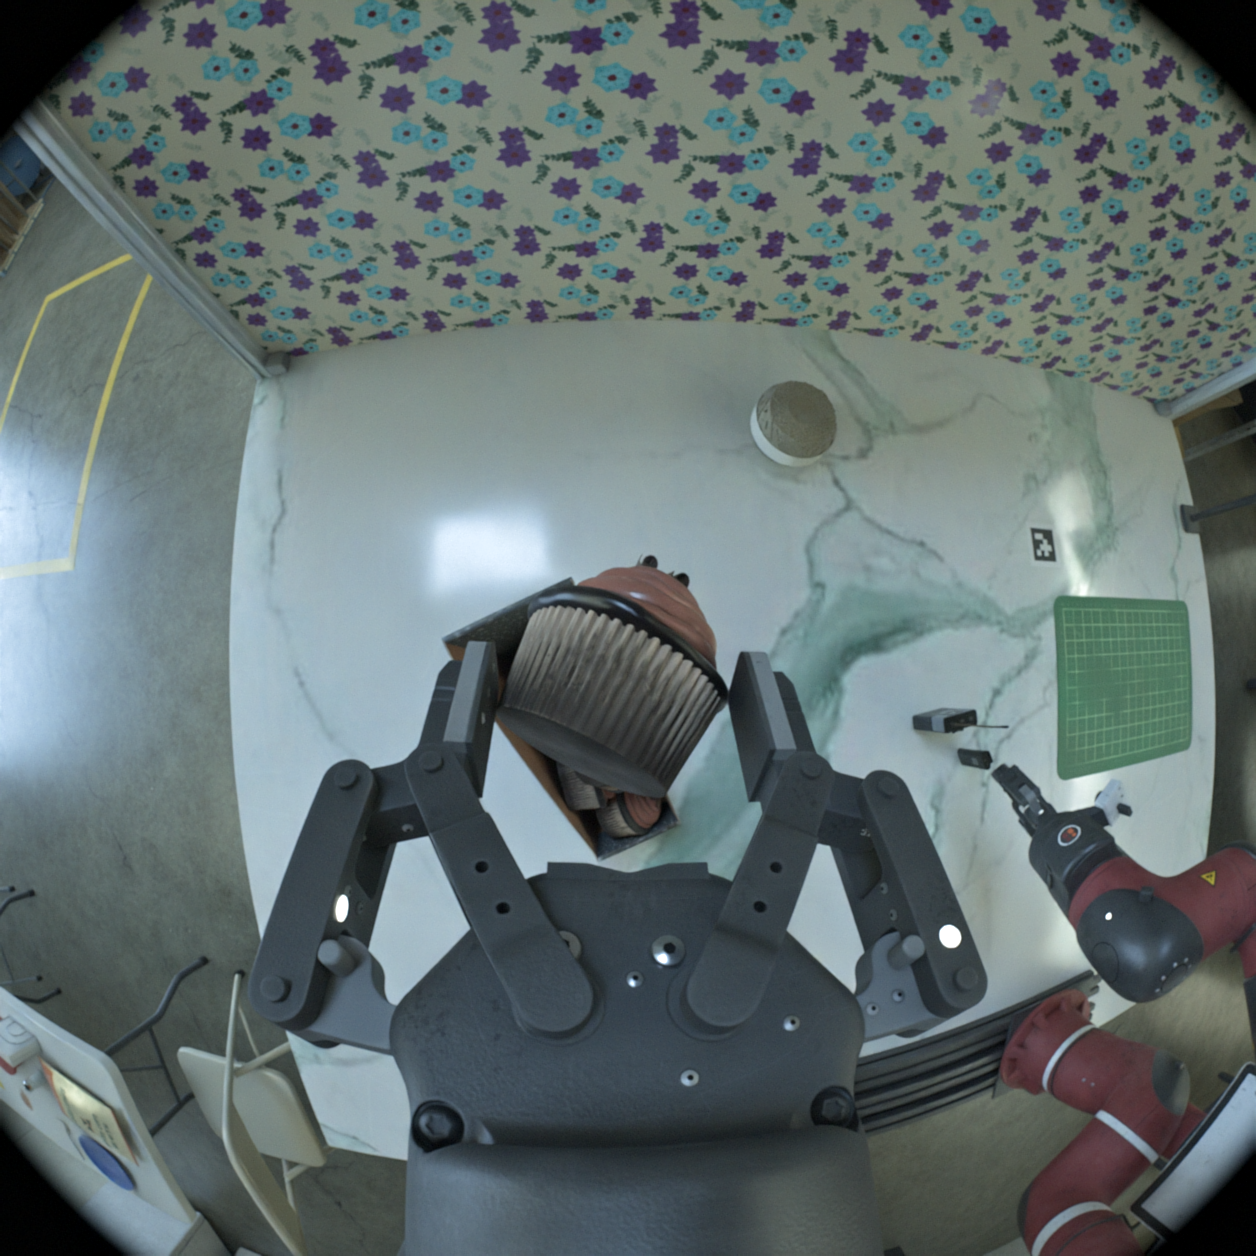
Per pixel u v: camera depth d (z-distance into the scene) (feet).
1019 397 2.575
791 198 1.620
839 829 0.405
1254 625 5.527
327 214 1.463
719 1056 0.246
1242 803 5.244
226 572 4.610
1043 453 2.553
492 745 2.233
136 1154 1.755
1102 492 2.572
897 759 2.340
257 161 1.106
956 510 2.469
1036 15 0.571
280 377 2.305
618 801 1.865
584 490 2.350
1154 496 2.619
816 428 2.161
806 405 2.182
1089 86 0.741
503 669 1.886
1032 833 1.581
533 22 0.863
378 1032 0.249
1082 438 2.595
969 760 2.273
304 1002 0.234
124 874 4.201
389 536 2.277
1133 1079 1.241
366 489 2.287
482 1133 0.199
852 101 1.127
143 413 4.664
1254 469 5.877
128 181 0.908
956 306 2.175
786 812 0.373
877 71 0.985
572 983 0.251
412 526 2.288
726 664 2.325
